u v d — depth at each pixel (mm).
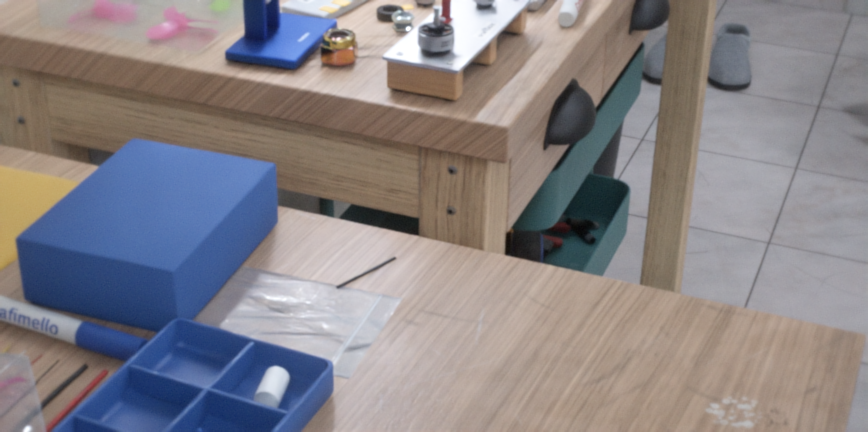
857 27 3320
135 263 838
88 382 815
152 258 843
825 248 2412
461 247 957
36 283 873
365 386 817
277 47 1076
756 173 2652
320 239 963
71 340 842
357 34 1130
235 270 919
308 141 1086
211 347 836
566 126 1176
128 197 908
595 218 1881
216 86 1065
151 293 844
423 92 1024
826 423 792
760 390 819
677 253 2048
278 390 787
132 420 780
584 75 1262
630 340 862
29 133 1192
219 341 830
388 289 909
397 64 1021
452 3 1117
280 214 993
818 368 839
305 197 1922
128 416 783
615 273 2330
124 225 876
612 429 785
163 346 828
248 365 818
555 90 1087
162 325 854
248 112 1066
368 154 1070
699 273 2334
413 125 1014
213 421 781
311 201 1945
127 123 1148
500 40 1124
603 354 849
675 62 1910
